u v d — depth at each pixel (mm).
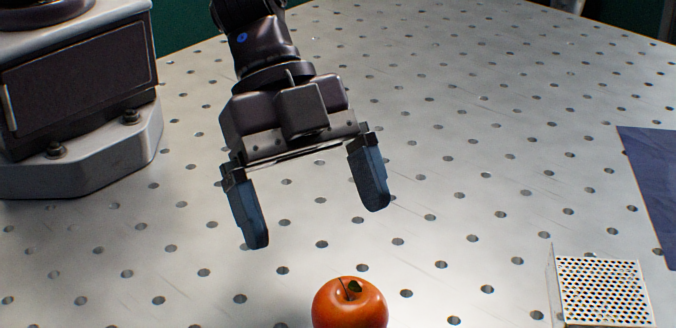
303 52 1057
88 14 720
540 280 626
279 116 529
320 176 774
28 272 641
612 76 984
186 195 747
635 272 593
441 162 795
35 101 698
